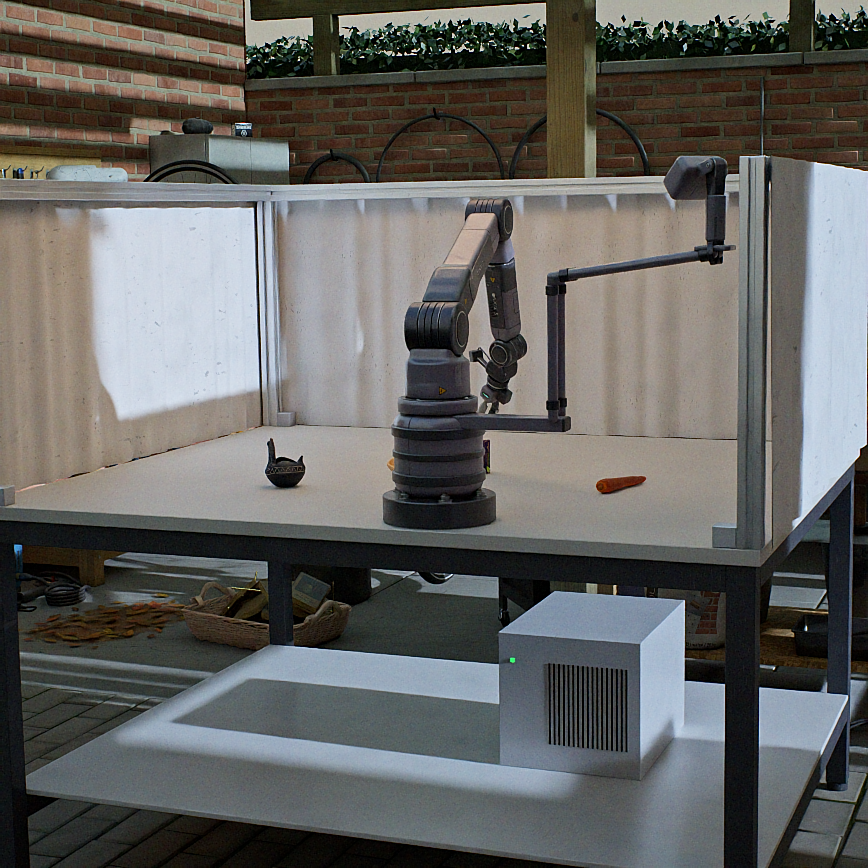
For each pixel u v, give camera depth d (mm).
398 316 4237
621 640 3296
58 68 6763
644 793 3238
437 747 3538
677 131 7522
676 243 3957
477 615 5688
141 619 5681
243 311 4263
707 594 4405
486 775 3356
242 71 8234
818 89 7273
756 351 2622
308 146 8189
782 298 2720
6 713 3255
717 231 2699
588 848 2961
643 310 4008
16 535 3193
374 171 8079
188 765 3446
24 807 3316
